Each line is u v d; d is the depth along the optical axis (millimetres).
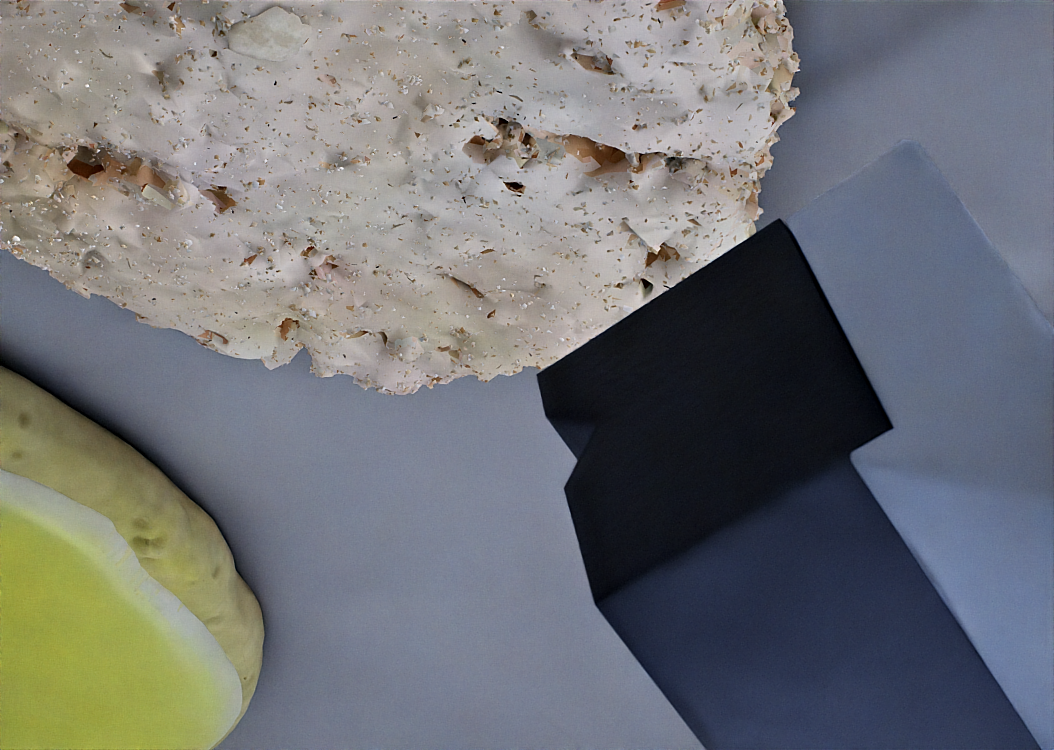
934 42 145
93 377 195
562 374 74
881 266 67
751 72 138
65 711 229
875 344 64
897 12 144
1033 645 60
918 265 66
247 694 228
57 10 141
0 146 153
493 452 194
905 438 59
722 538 62
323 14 138
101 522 198
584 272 155
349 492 204
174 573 205
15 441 192
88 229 158
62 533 197
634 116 141
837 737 65
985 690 65
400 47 140
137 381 194
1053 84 147
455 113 144
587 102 140
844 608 63
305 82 143
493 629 220
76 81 146
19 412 192
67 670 221
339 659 231
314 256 160
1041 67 146
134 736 233
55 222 158
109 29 141
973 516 57
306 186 152
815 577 63
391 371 171
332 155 148
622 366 72
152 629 210
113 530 200
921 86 149
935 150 154
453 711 236
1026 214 158
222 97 145
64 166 155
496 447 193
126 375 194
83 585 204
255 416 196
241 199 154
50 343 192
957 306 63
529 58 138
